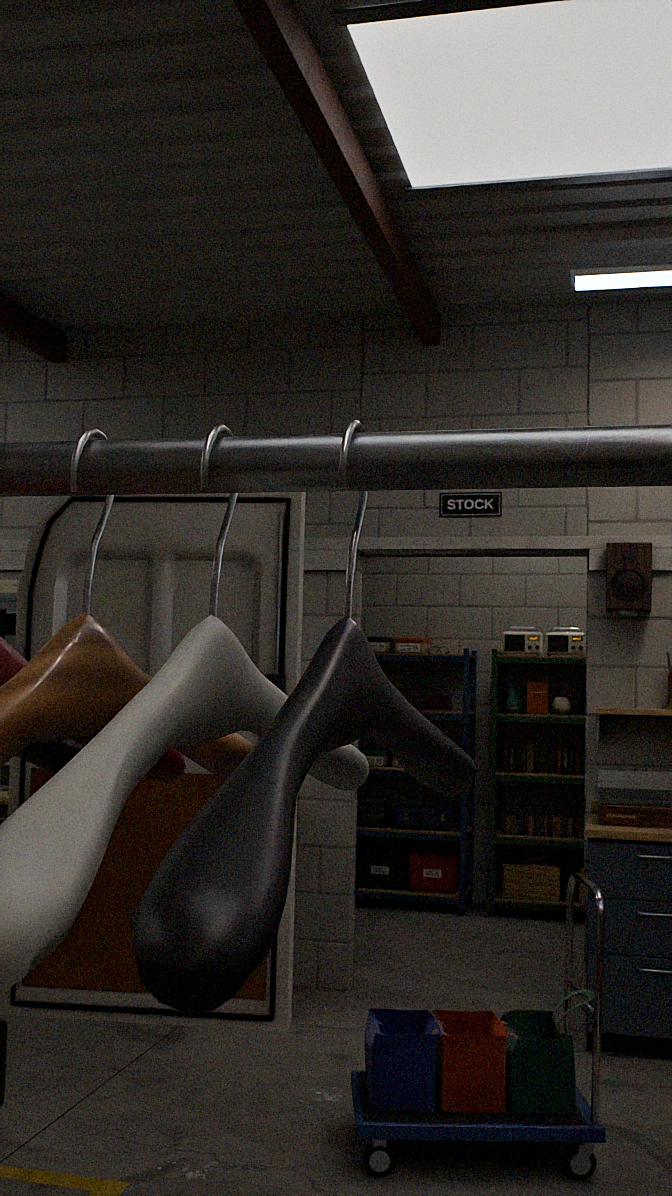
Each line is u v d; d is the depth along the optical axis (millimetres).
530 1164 3559
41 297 5648
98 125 3864
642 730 5310
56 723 478
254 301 5610
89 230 4772
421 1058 3530
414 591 8150
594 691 5374
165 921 288
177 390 5988
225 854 313
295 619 2989
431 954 6340
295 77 3202
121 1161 3505
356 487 487
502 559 8022
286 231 4735
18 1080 4188
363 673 487
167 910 292
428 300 5312
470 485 475
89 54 3427
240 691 519
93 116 3844
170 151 4041
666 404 5399
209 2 3147
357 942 6593
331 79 3533
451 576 8097
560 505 5479
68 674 486
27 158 4132
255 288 5425
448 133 3835
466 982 5753
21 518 6143
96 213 4596
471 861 7873
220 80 3555
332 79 3533
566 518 5468
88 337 6133
